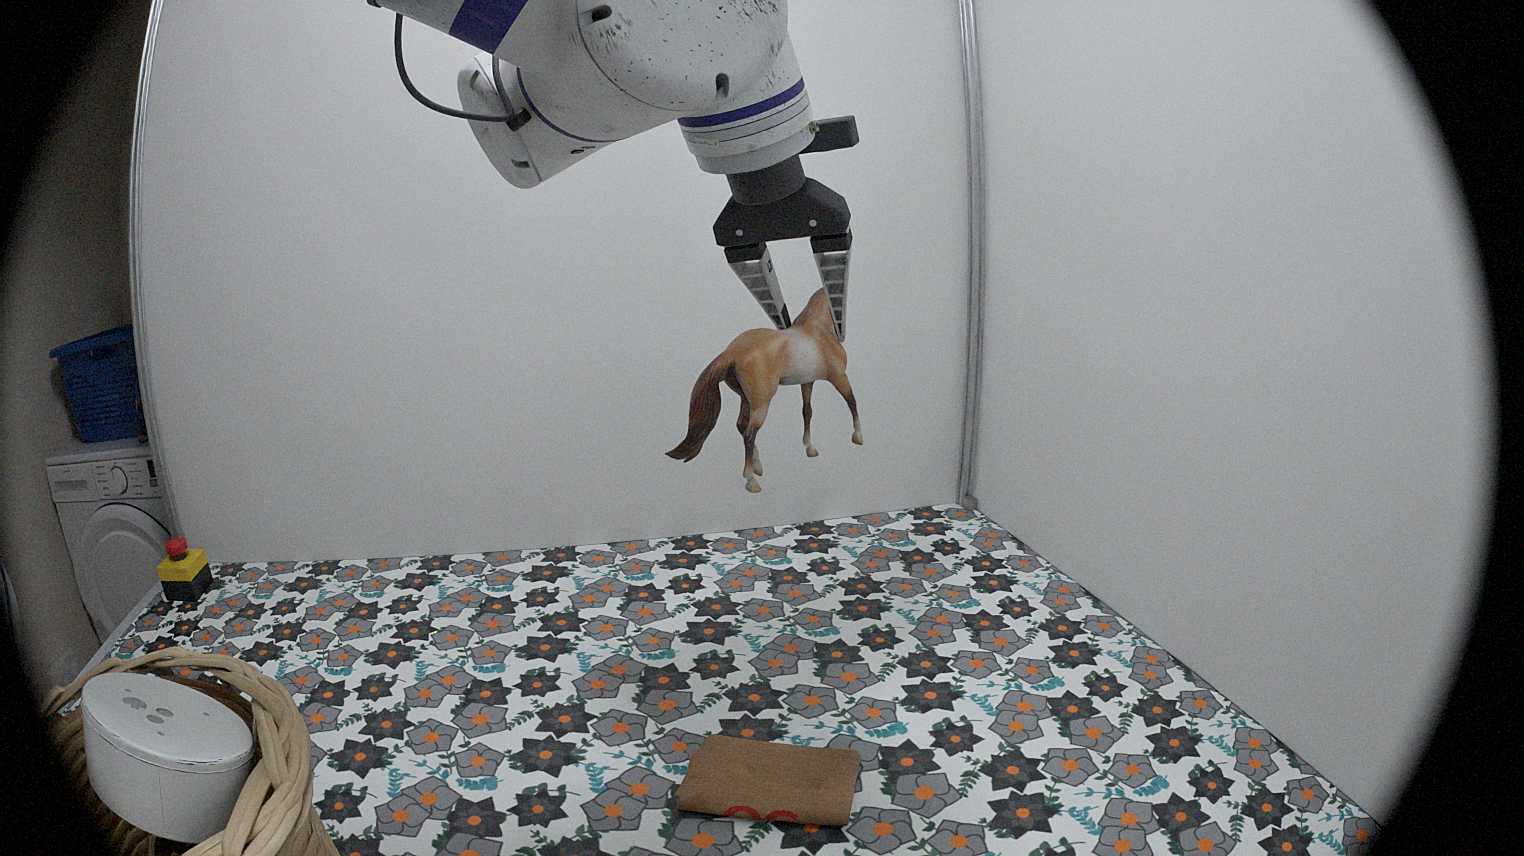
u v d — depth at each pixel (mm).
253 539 856
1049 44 735
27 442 990
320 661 652
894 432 1045
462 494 921
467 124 795
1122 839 406
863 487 1057
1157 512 669
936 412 1053
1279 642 477
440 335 860
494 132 380
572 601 826
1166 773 464
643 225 885
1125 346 707
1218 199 529
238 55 668
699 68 258
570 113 316
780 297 625
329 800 450
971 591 825
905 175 945
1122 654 654
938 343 1024
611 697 643
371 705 592
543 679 667
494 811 477
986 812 469
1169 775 461
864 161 927
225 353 782
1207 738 492
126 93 1304
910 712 609
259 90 696
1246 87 452
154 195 684
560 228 862
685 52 253
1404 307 328
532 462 933
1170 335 632
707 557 944
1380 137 313
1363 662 366
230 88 680
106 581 1137
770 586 863
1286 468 482
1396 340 342
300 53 699
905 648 716
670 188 880
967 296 1014
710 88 264
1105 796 458
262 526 856
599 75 257
